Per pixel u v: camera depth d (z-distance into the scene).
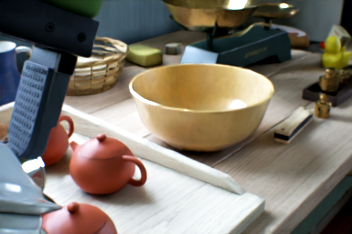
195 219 0.628
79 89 1.083
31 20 0.241
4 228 0.224
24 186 0.237
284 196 0.717
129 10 1.505
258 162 0.813
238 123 0.776
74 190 0.690
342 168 0.820
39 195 0.249
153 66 1.302
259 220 0.662
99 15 1.413
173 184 0.707
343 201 2.009
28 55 1.086
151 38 1.582
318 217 0.982
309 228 0.953
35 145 0.262
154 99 0.940
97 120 0.835
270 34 1.277
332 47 1.272
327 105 0.975
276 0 1.790
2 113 0.855
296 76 1.233
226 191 0.691
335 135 0.913
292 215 0.684
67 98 1.079
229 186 0.688
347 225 2.027
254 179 0.762
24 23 0.239
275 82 1.189
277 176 0.771
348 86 1.130
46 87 0.259
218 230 0.607
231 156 0.832
